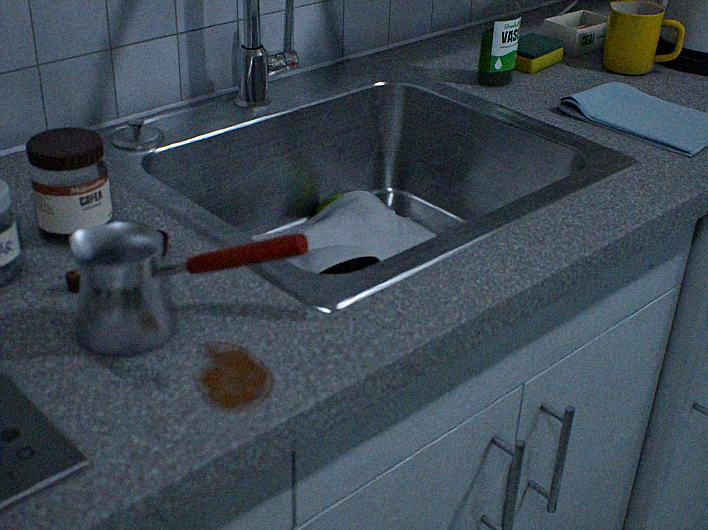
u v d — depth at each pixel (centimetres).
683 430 145.8
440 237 103.0
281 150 133.9
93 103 123.9
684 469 153.9
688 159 122.9
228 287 93.7
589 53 157.8
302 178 138.4
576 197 112.6
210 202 128.4
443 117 139.7
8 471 70.3
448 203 143.7
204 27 130.9
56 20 115.8
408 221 140.3
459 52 156.2
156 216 105.6
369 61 150.4
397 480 101.1
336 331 87.9
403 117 144.9
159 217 105.4
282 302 91.7
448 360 90.7
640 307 126.2
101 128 125.7
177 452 73.5
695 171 119.8
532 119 131.7
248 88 130.8
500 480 118.2
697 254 129.8
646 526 153.9
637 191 114.5
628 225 107.1
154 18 125.0
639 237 108.2
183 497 72.4
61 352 83.9
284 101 135.0
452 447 106.5
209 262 79.3
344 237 129.6
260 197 134.2
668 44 153.7
